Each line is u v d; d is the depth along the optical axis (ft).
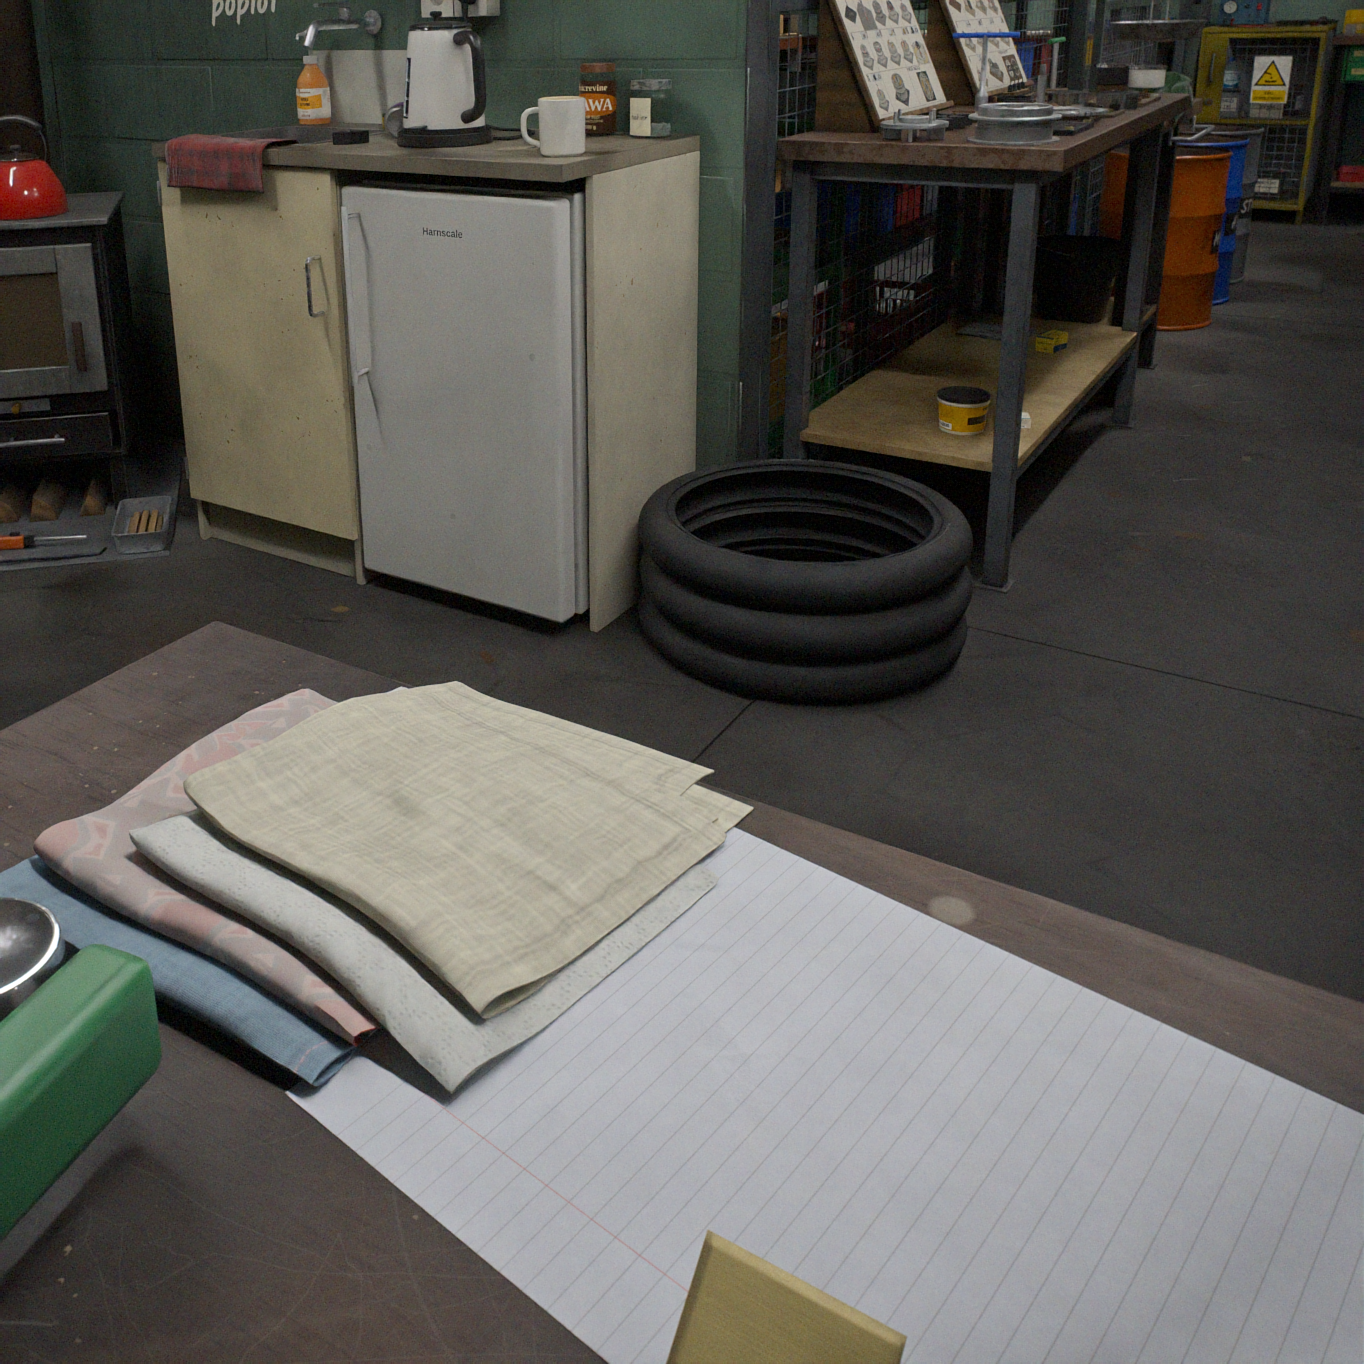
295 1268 0.952
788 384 9.127
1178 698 7.246
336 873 1.254
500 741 1.549
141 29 11.142
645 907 1.306
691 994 1.199
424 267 7.963
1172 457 10.882
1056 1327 0.891
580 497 7.989
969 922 1.281
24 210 9.781
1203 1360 0.866
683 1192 1.001
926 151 8.108
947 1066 1.110
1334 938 5.405
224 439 9.353
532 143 7.516
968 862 5.951
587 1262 0.948
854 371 11.299
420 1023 1.125
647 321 8.197
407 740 1.526
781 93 11.331
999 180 8.014
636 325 8.089
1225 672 7.499
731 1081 1.102
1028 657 7.740
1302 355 13.650
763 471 8.868
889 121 8.443
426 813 1.384
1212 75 20.817
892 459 11.052
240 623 8.492
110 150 11.737
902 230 12.006
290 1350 0.894
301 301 8.587
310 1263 0.955
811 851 1.394
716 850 1.399
